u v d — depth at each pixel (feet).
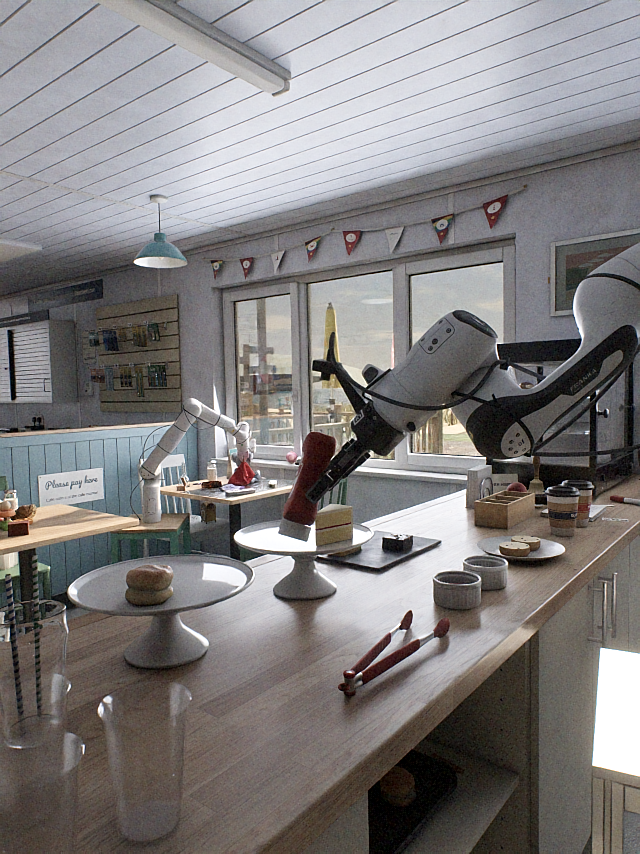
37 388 18.160
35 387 19.555
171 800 1.985
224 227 12.582
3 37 5.735
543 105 7.376
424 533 5.514
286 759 2.192
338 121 7.696
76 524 8.813
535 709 4.062
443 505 6.786
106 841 1.810
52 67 6.280
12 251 13.795
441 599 3.666
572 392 2.652
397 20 5.601
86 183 9.770
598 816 2.755
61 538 8.112
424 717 2.527
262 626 3.428
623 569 5.904
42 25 5.562
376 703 2.567
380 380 2.869
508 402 2.617
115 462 13.047
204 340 14.423
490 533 5.461
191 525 12.839
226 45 5.797
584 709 4.921
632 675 3.589
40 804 1.980
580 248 9.064
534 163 9.310
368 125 7.833
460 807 3.777
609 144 8.629
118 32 5.695
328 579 4.043
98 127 7.721
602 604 4.860
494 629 3.317
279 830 1.841
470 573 3.826
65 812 1.939
